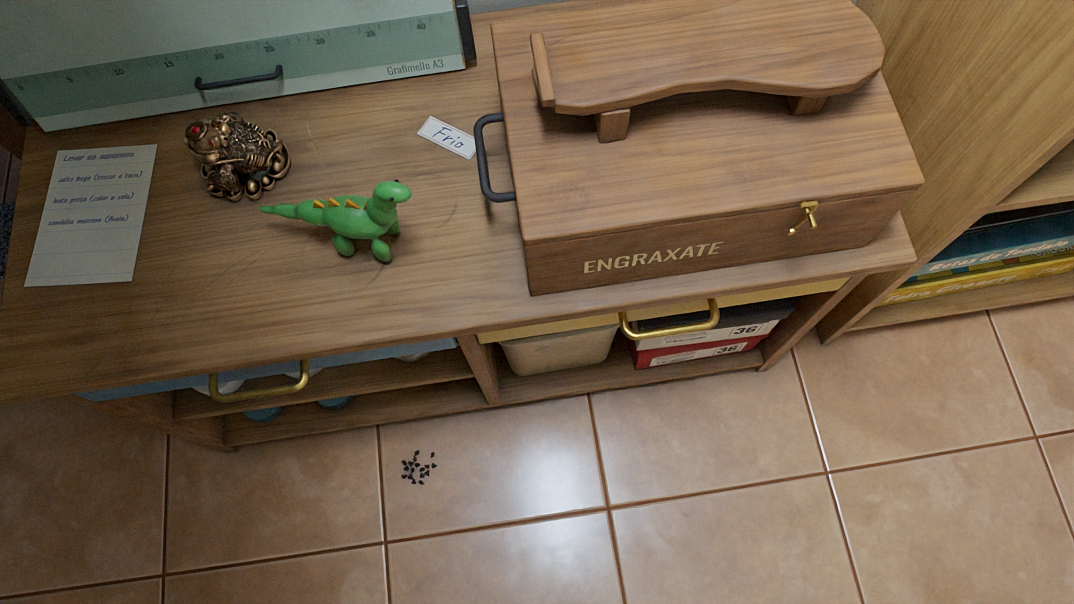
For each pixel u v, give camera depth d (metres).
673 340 0.879
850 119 0.539
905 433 1.008
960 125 0.656
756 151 0.531
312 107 0.700
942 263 0.859
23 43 0.617
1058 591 0.925
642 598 0.941
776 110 0.544
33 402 1.065
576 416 1.032
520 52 0.571
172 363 0.608
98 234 0.655
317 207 0.586
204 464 1.023
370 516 0.990
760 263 0.624
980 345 1.051
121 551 0.982
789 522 0.969
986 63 0.607
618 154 0.534
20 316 0.628
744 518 0.973
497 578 0.956
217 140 0.607
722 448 1.009
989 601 0.924
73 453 1.035
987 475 0.983
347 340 0.610
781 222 0.548
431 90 0.703
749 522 0.971
